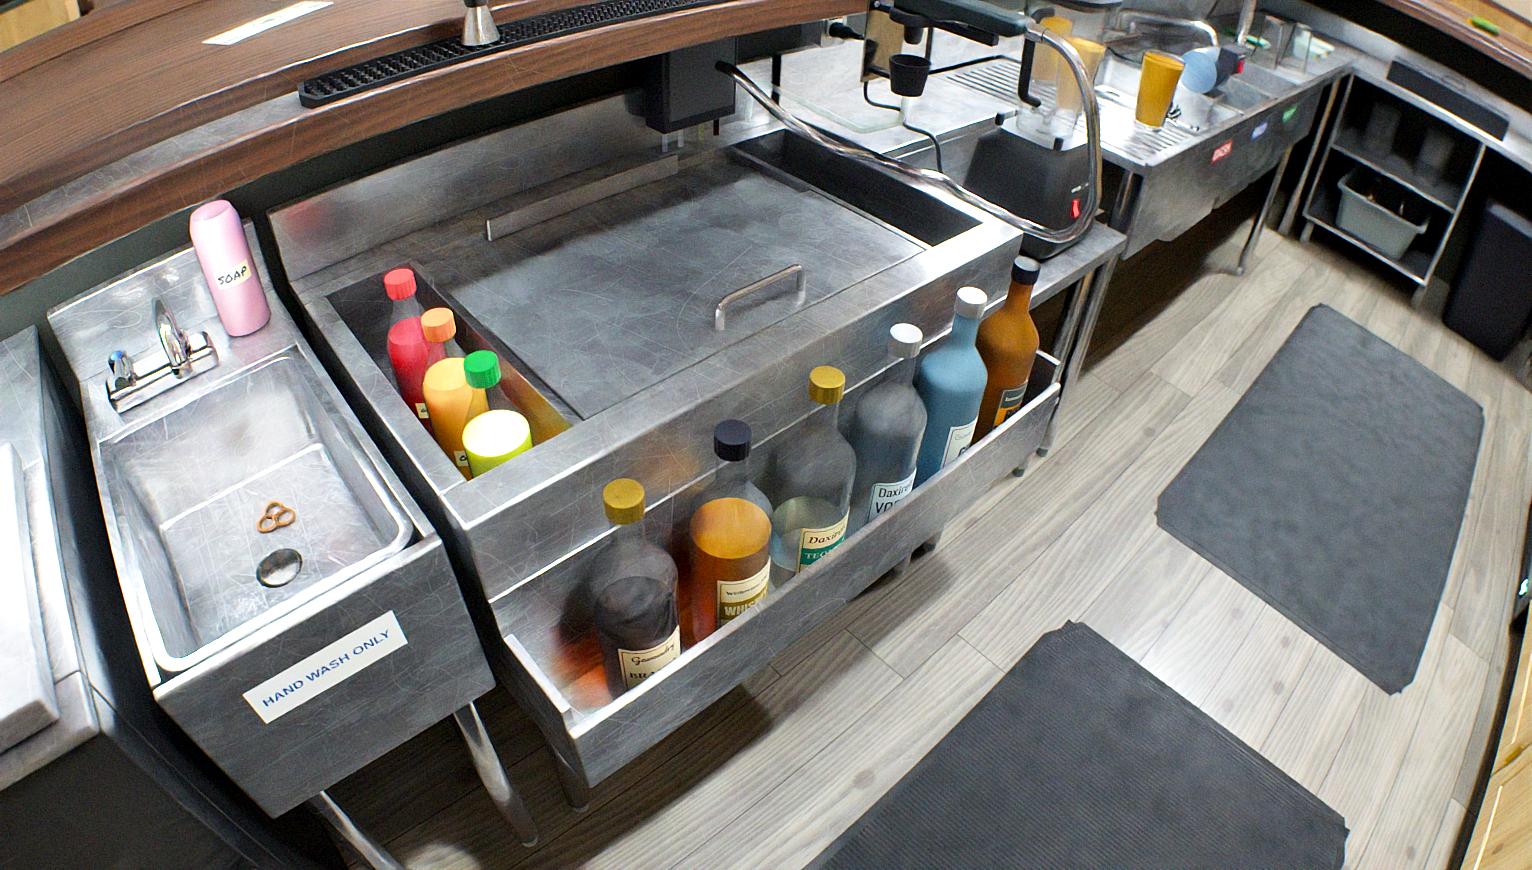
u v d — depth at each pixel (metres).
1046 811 1.231
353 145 0.942
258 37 0.773
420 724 0.772
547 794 1.248
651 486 0.824
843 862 1.176
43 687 0.404
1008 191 1.275
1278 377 2.124
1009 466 1.178
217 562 0.793
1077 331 1.625
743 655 0.895
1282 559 1.627
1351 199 2.529
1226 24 2.409
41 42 0.853
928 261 1.013
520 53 0.723
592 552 0.808
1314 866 1.105
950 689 1.415
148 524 0.766
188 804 0.519
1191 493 1.777
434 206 1.042
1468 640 1.431
